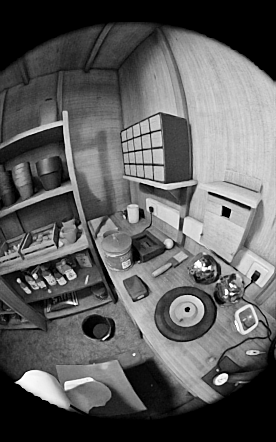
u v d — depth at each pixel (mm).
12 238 775
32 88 366
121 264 582
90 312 1135
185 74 262
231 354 141
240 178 301
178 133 412
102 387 152
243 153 284
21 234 823
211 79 191
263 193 262
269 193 237
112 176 1145
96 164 1029
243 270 364
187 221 645
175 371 166
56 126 442
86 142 902
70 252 768
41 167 523
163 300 406
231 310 310
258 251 316
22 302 714
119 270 601
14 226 831
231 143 311
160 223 965
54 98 555
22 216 853
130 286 478
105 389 144
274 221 236
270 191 231
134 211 994
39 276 893
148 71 402
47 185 593
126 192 1281
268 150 182
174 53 178
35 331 746
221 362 129
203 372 126
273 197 224
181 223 694
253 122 180
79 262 1093
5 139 494
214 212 333
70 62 313
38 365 342
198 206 590
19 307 624
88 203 1140
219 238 336
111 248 562
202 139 423
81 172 996
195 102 340
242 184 301
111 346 777
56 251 752
